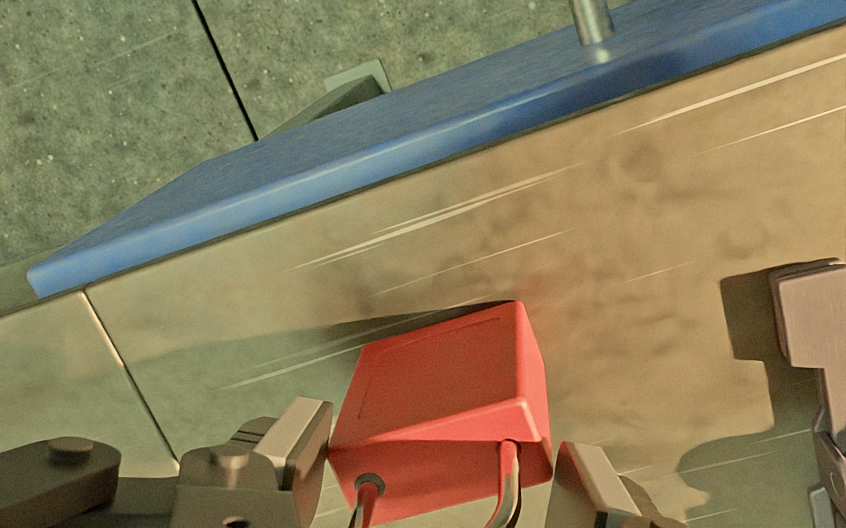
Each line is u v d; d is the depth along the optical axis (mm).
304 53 1012
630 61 214
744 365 188
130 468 212
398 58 1006
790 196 173
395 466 149
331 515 213
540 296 186
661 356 189
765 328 184
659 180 174
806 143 169
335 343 194
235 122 1051
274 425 127
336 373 197
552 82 219
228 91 1037
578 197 177
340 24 996
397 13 986
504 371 154
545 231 180
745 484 200
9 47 1039
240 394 202
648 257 180
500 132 223
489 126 222
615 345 189
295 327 194
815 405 190
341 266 187
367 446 148
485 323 180
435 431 146
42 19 1023
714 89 166
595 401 195
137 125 1063
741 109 167
